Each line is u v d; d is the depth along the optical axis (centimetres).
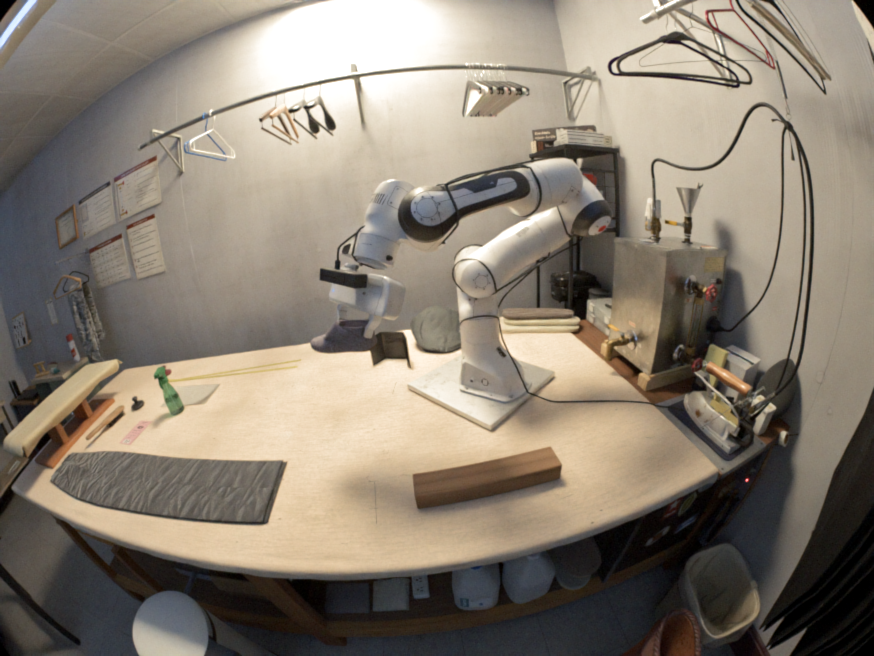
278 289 169.0
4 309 124.5
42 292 135.4
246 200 148.7
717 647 48.8
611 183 135.6
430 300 181.3
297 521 57.0
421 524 56.1
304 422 89.7
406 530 55.0
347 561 48.6
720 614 55.2
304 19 112.9
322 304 175.2
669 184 97.6
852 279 30.8
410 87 137.4
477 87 101.9
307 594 89.4
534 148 146.4
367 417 90.3
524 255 80.2
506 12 121.8
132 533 45.5
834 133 22.9
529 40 129.9
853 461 19.6
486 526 54.2
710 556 69.8
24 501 92.7
